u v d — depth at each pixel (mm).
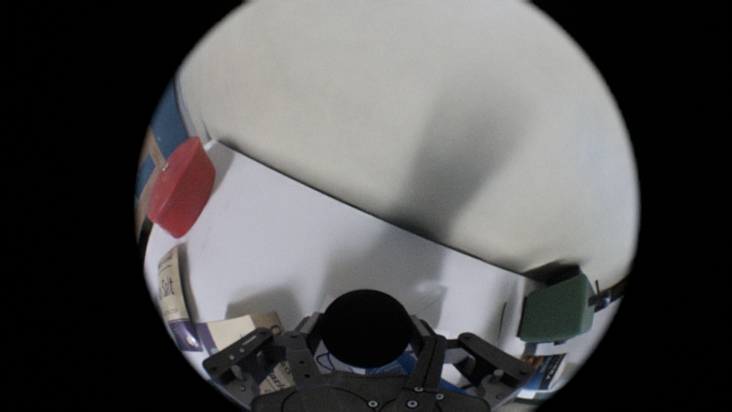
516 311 179
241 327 62
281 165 227
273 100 122
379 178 178
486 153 108
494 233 181
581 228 95
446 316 165
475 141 105
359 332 80
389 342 80
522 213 136
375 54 73
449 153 123
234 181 187
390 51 70
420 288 181
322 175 210
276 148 194
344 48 71
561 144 63
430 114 102
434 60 67
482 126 92
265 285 134
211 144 209
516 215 142
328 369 99
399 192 186
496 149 101
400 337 83
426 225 221
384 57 74
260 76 93
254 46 55
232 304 101
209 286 95
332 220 203
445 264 207
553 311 106
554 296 123
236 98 121
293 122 145
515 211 139
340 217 209
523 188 114
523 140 83
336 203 218
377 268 184
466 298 184
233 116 155
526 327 139
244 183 192
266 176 211
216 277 108
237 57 59
